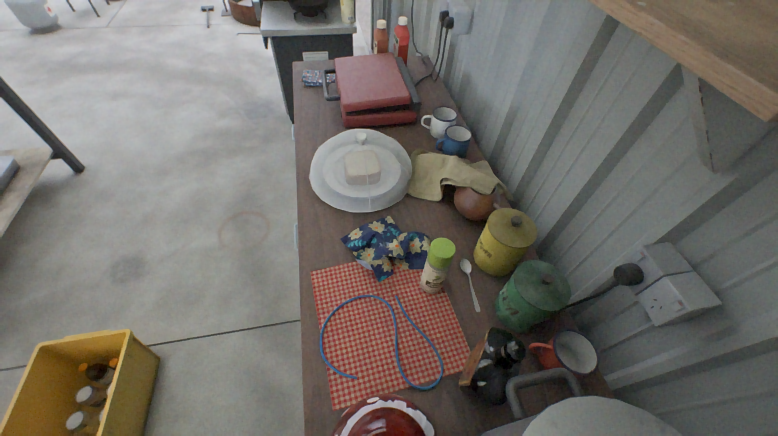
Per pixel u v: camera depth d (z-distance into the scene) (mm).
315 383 649
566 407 339
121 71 2936
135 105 2640
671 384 623
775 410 472
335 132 1135
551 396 655
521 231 723
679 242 576
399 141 1122
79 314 1595
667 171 581
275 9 1749
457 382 663
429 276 720
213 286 1718
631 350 703
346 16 1637
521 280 653
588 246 789
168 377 1445
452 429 613
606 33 656
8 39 3187
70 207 1987
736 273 498
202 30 3502
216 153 2341
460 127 1067
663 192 593
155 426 1333
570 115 794
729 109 365
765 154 428
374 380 657
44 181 2103
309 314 734
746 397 503
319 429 602
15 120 2455
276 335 1579
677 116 554
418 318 740
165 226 1935
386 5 2579
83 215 1955
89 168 2192
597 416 333
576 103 770
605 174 707
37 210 1961
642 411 341
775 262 449
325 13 1678
